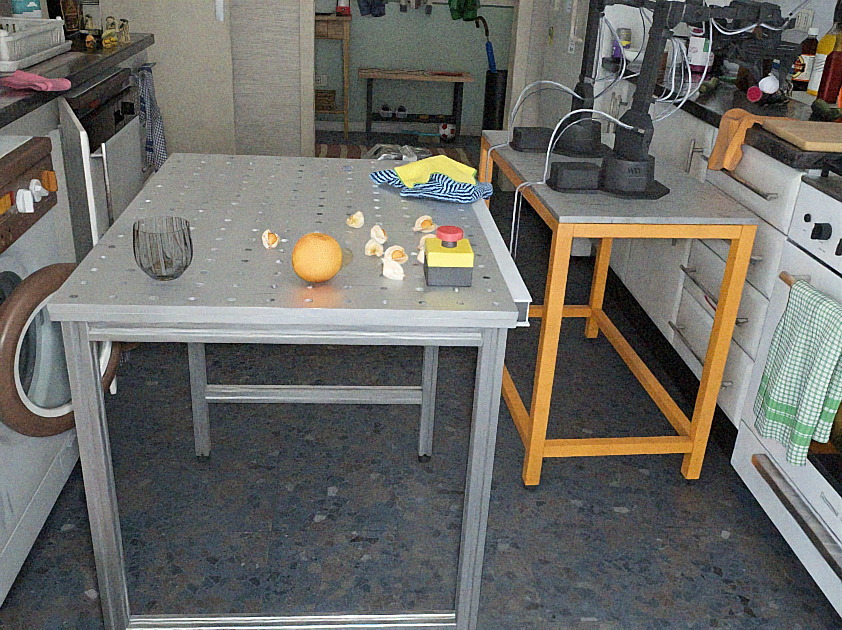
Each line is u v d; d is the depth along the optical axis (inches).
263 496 81.36
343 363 107.46
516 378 106.24
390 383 103.31
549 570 73.89
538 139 93.55
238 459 86.81
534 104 179.22
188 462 85.85
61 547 73.25
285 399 83.58
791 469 74.65
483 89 232.93
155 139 121.94
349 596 69.69
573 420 97.55
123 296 45.12
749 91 92.86
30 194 66.15
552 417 97.92
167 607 67.48
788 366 69.23
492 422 49.51
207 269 49.31
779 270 77.25
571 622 68.33
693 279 93.03
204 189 64.26
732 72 120.74
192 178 66.88
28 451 70.64
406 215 61.01
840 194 68.42
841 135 76.87
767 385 73.15
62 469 79.38
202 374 81.69
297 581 70.97
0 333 61.06
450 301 46.87
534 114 180.13
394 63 228.05
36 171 69.81
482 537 53.13
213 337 45.80
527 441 82.98
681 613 69.93
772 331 78.34
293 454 88.17
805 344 67.66
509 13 224.92
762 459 78.43
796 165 74.03
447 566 73.66
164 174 67.51
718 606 70.91
